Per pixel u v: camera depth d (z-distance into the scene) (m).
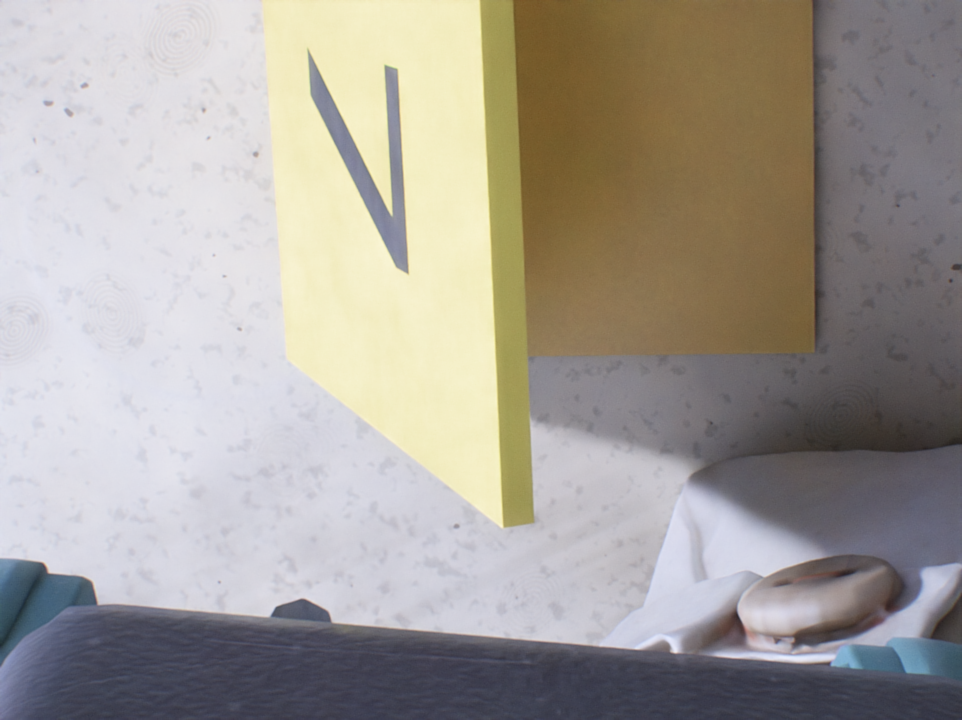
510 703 0.065
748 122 0.410
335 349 0.400
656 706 0.066
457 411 0.344
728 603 0.360
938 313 0.422
